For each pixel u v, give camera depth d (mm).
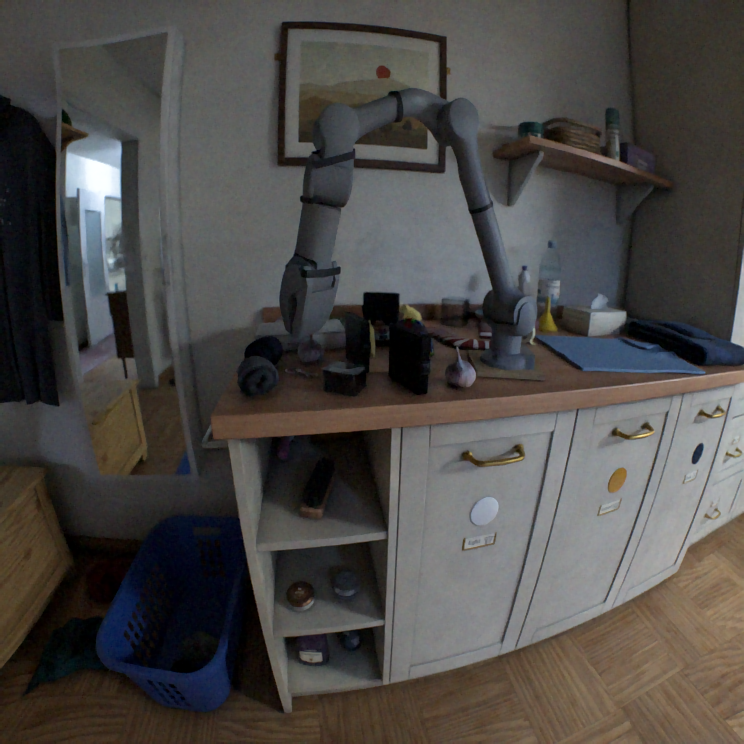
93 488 1170
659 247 1170
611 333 1084
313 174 485
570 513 774
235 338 1142
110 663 616
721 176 833
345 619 753
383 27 938
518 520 748
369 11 933
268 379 564
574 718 741
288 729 760
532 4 994
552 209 1232
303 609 764
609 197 1262
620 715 717
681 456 842
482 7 979
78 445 1115
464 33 1002
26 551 834
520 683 877
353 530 682
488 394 605
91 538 1209
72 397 1067
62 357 1024
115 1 747
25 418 1036
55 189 834
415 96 515
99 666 789
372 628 982
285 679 790
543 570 813
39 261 919
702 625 903
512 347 699
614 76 1122
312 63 944
